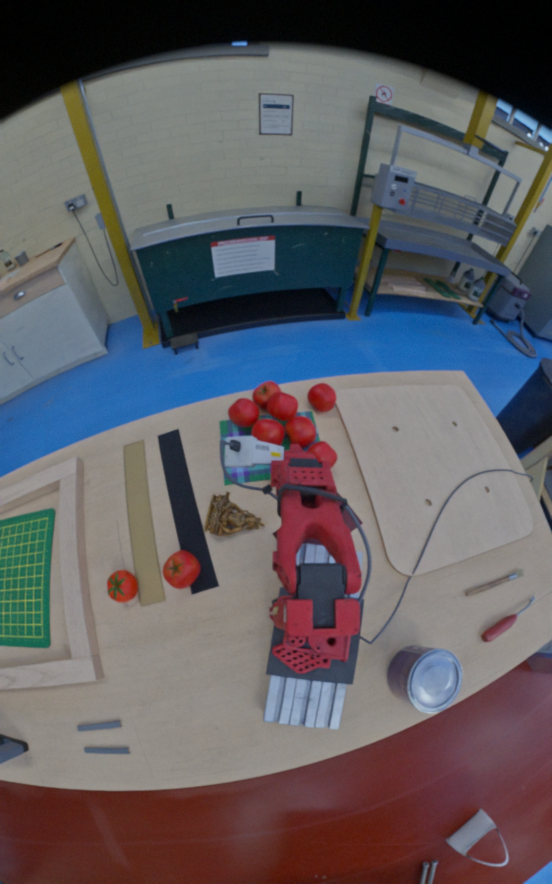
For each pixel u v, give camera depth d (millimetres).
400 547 488
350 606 182
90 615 456
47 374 1722
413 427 561
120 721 412
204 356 1744
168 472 536
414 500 513
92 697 422
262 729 415
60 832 897
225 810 1017
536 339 2074
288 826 989
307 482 253
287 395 496
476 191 953
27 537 501
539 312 1789
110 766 386
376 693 428
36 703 411
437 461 538
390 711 418
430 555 483
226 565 490
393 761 1078
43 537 501
